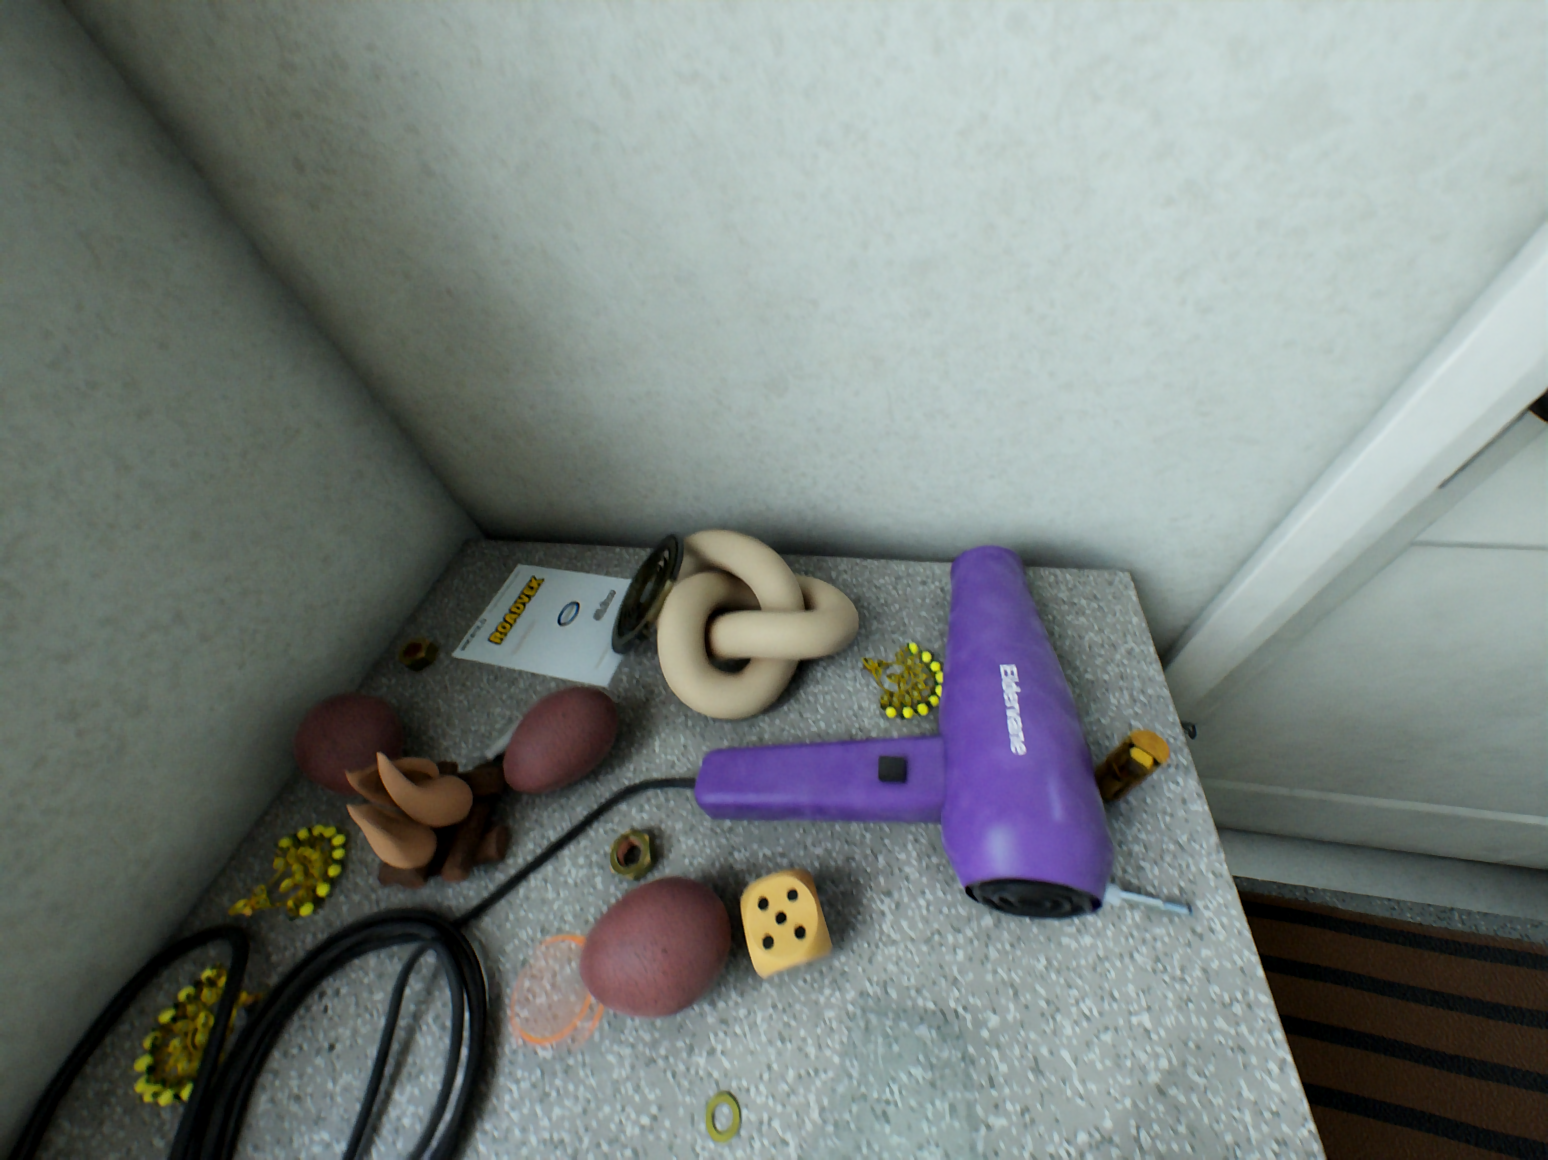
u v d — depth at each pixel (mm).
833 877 305
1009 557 378
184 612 325
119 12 264
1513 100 211
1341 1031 862
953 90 236
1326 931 944
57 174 267
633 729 381
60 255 269
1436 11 198
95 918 294
